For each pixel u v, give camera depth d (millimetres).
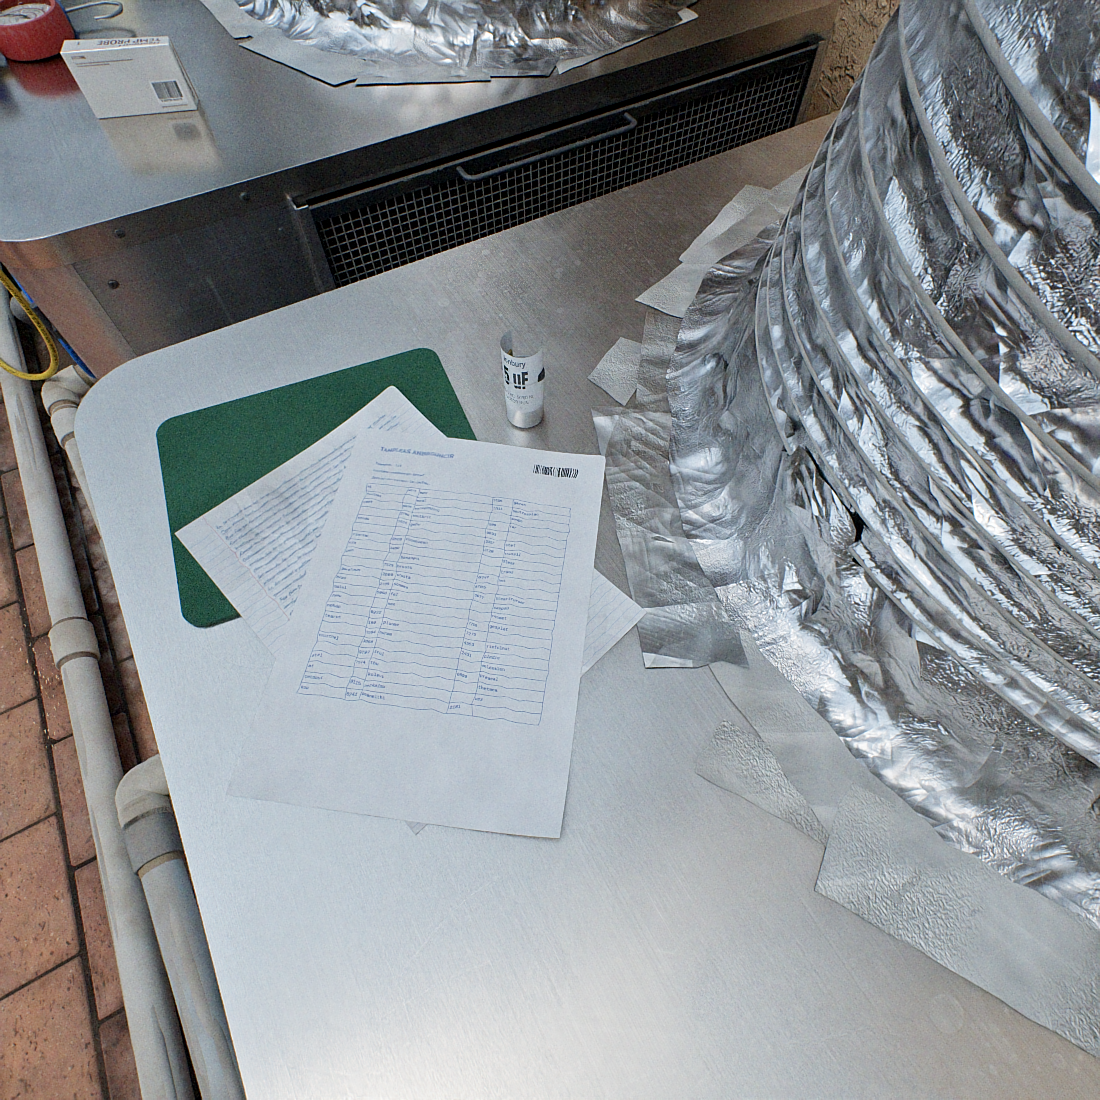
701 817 406
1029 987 361
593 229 713
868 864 391
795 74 1040
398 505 522
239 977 365
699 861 393
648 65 910
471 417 576
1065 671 330
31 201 741
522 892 386
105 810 968
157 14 980
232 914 381
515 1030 353
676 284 664
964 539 338
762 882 387
